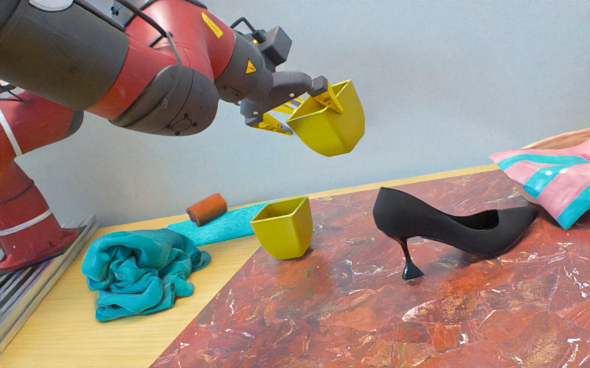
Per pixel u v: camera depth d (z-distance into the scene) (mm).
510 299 652
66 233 1423
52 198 1710
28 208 1342
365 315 721
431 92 1109
